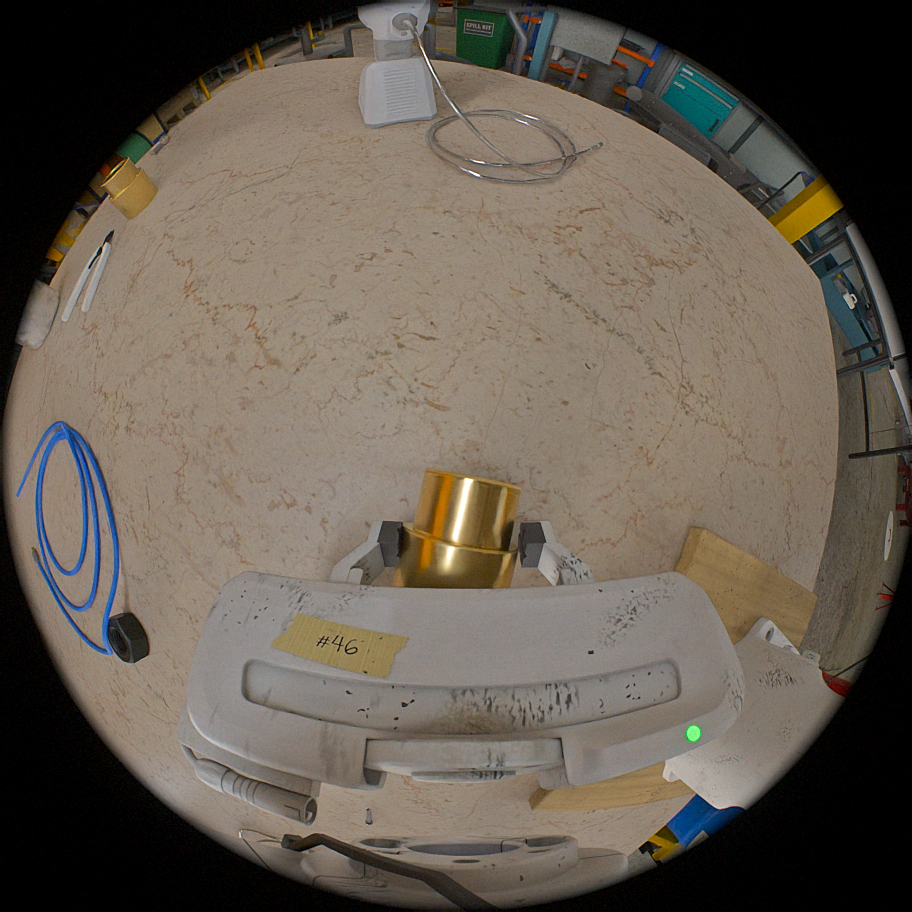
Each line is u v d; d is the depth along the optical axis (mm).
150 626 163
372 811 160
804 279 265
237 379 190
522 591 110
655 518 202
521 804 170
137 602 164
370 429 194
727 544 187
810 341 246
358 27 316
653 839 622
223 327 193
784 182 1123
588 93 539
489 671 84
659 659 80
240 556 179
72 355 175
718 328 225
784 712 91
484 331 205
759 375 226
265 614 95
